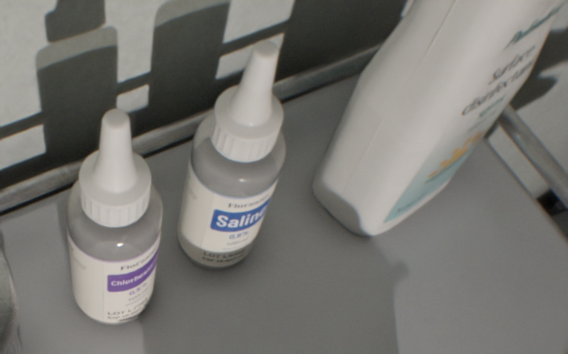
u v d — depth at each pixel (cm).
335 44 46.5
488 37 27.4
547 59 63.7
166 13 37.0
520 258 39.6
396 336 37.7
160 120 44.9
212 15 38.7
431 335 37.8
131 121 43.6
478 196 41.0
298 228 40.0
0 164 41.5
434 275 39.1
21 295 38.1
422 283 38.9
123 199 28.2
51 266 38.7
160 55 39.6
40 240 39.3
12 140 40.1
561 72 67.7
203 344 37.3
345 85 43.8
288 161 41.6
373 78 32.2
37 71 36.4
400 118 32.0
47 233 39.5
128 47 37.9
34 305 37.9
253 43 42.5
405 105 31.5
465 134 33.4
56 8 33.4
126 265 31.4
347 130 35.2
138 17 36.3
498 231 40.2
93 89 39.5
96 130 42.8
